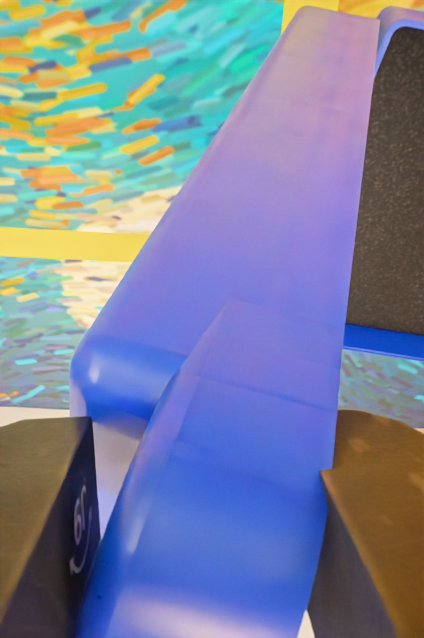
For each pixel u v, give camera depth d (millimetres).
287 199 115
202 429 67
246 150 130
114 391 77
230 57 311
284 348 81
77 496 71
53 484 63
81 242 411
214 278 92
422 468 65
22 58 316
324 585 64
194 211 107
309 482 64
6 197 385
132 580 58
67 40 308
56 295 453
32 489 62
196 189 114
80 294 451
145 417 78
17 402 567
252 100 155
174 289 89
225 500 61
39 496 60
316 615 69
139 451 66
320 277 96
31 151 358
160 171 365
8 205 390
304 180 123
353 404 548
